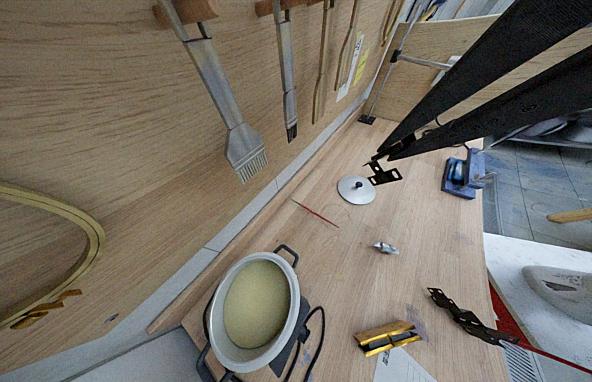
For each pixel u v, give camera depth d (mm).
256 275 298
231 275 276
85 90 106
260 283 290
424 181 565
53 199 109
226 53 154
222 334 240
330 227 455
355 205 503
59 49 97
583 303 455
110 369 236
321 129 470
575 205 1513
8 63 91
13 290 131
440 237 439
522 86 111
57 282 133
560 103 104
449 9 1837
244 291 282
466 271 390
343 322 326
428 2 1002
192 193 195
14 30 89
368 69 583
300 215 480
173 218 191
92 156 119
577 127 1734
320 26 251
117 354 256
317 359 297
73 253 140
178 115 144
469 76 110
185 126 152
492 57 101
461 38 571
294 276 281
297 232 446
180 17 101
